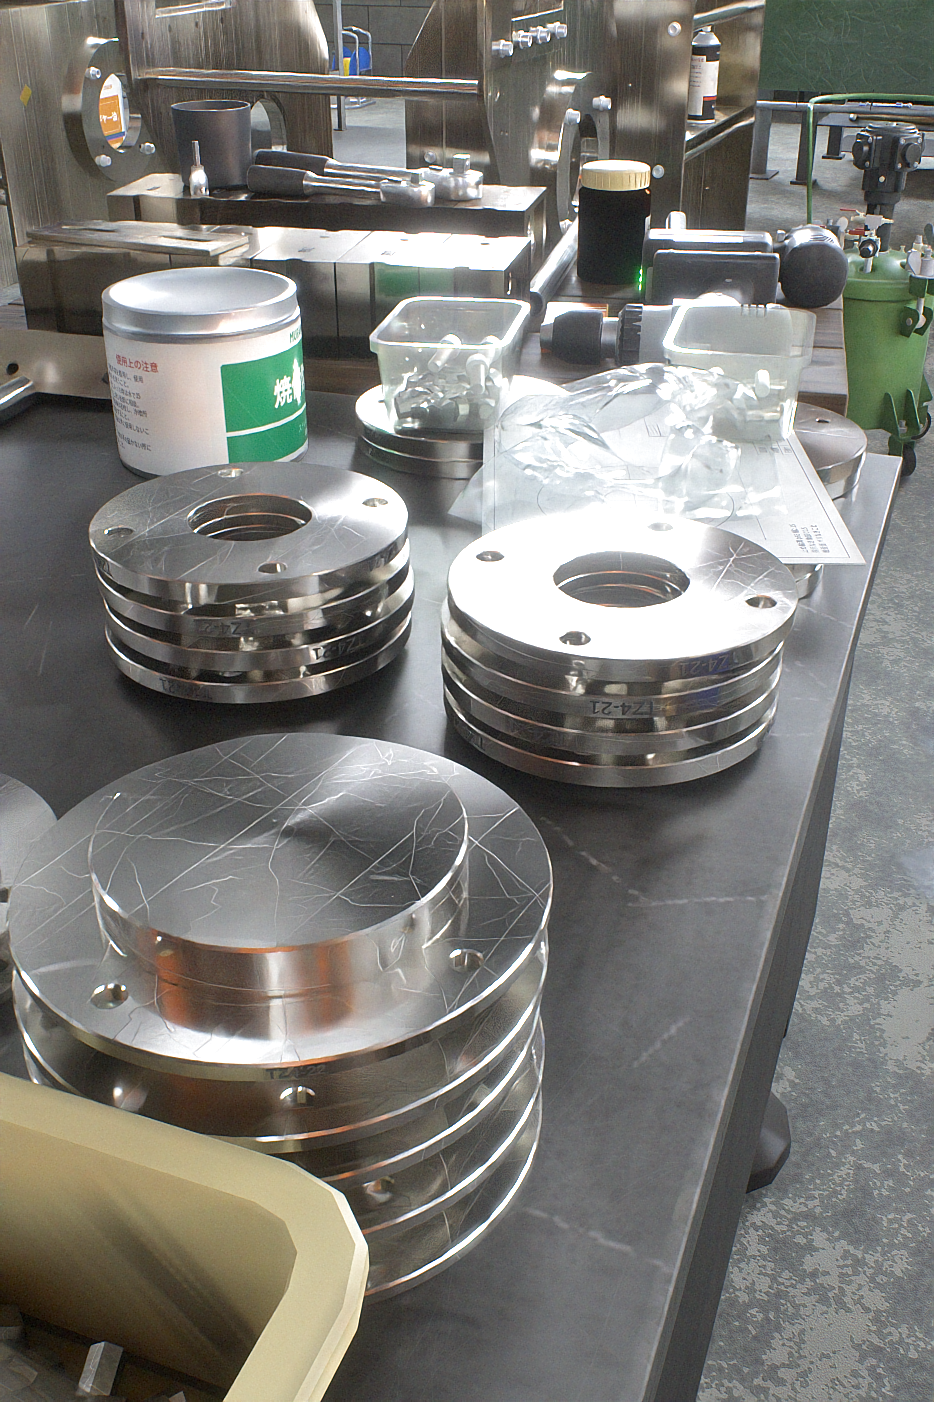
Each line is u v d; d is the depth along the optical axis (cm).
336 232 130.7
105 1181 35.6
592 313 117.7
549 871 43.7
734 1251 117.5
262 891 40.3
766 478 91.7
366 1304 41.5
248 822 43.2
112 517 74.5
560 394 107.1
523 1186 45.4
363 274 120.5
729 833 62.2
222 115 146.2
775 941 59.2
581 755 64.3
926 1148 126.9
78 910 42.2
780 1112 127.3
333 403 114.3
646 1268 42.7
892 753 184.6
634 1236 43.7
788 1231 119.2
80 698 72.9
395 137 640.7
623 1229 43.9
